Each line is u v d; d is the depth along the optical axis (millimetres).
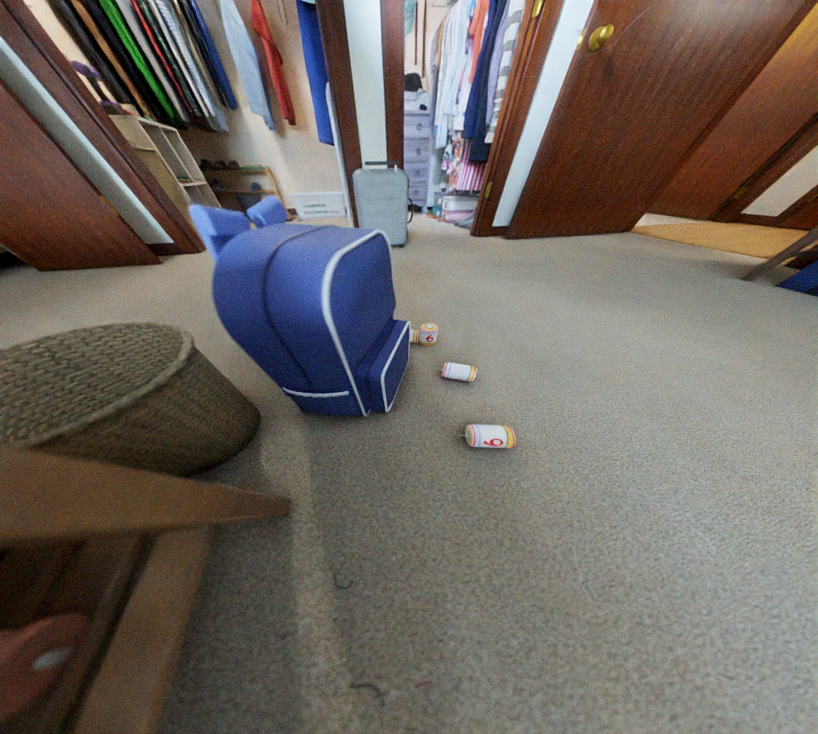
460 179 1853
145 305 892
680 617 260
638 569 291
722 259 1260
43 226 1077
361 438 438
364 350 314
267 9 1644
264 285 218
